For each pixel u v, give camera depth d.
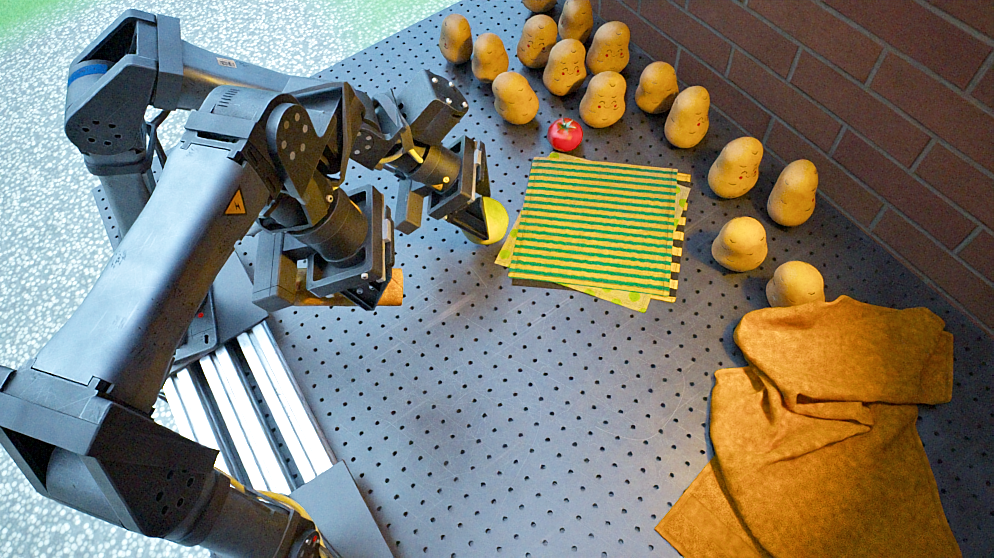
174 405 0.841
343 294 0.640
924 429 0.769
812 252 0.910
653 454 0.787
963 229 0.863
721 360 0.840
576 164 1.028
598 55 1.076
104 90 0.554
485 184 0.909
